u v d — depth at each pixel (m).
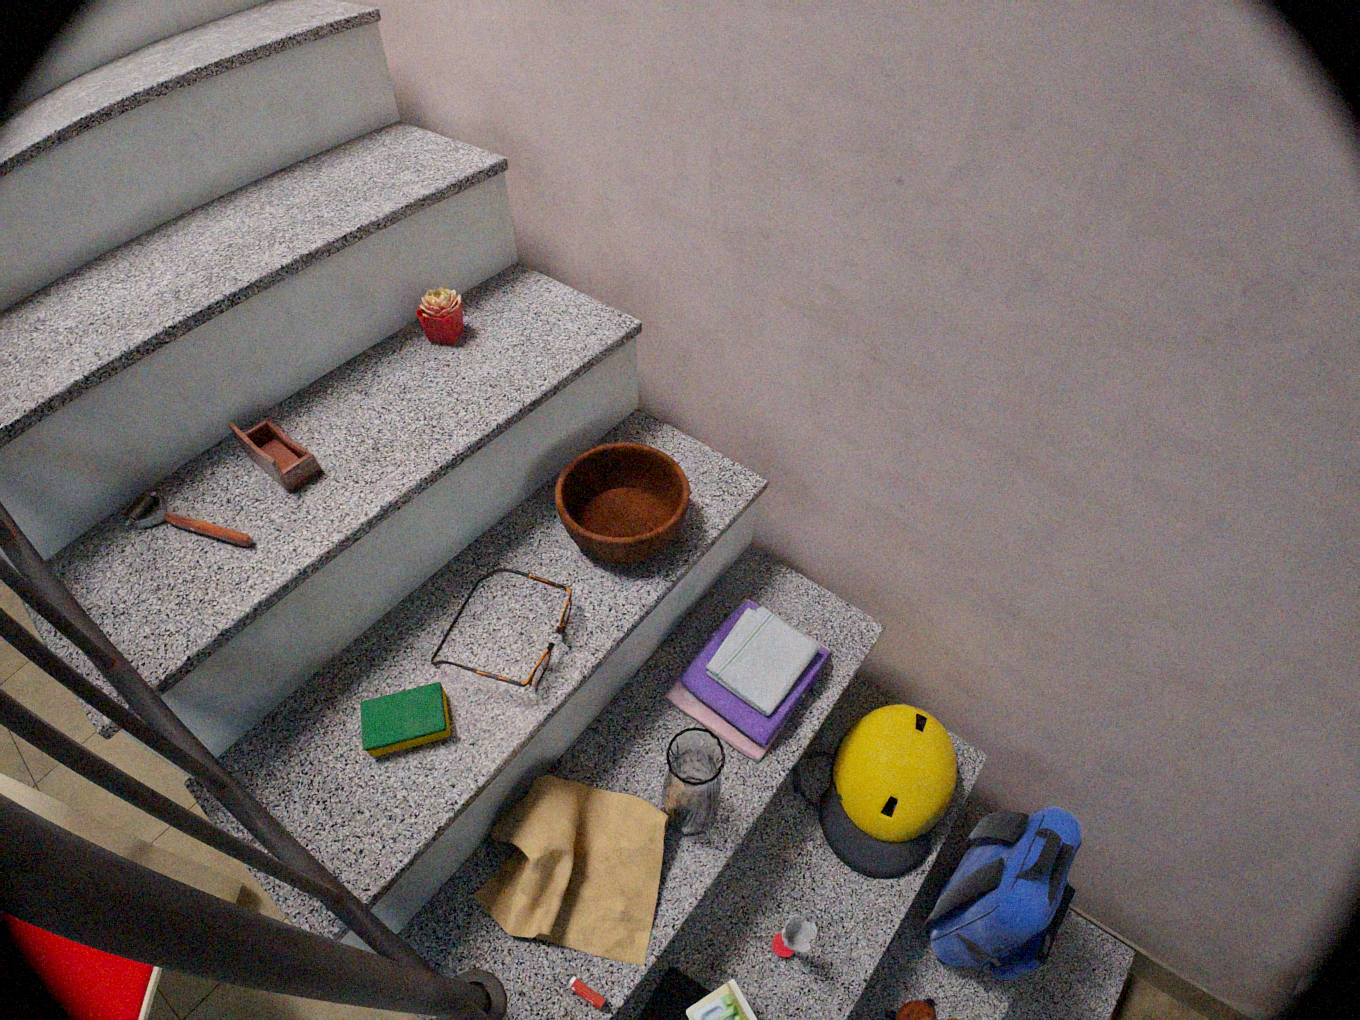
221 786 0.604
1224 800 0.914
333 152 1.003
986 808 1.342
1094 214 0.592
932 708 1.245
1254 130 0.467
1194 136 0.500
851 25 0.618
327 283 0.869
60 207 0.748
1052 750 1.100
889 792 1.011
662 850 0.857
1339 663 0.678
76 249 0.791
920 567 1.035
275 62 0.877
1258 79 0.441
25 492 0.670
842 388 0.915
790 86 0.697
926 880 1.190
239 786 0.622
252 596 0.704
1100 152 0.556
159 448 0.786
